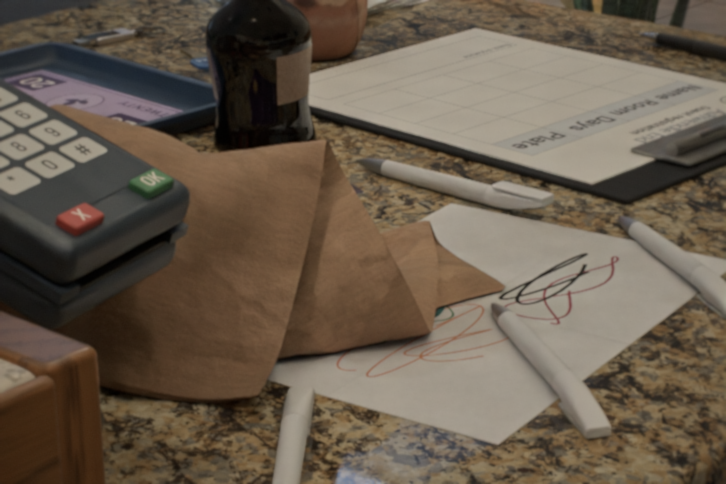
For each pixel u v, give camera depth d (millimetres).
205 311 814
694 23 4479
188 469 743
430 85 1235
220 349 809
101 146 725
